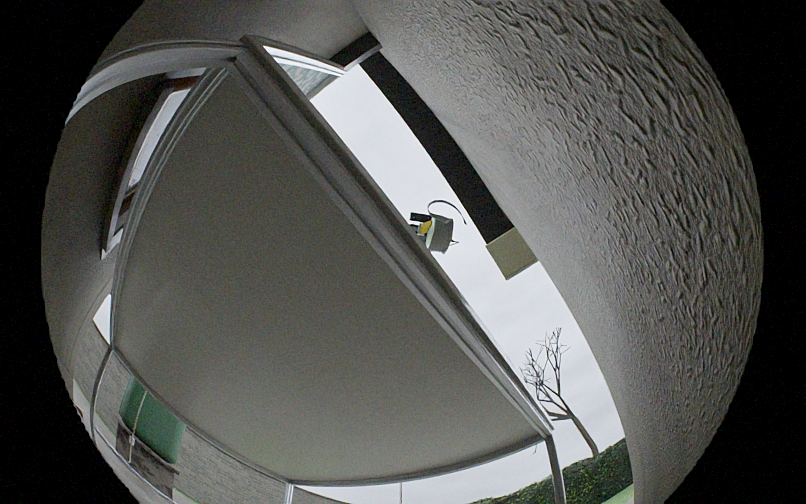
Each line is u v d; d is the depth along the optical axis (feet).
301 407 2.161
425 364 1.815
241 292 1.555
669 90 0.186
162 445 3.542
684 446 0.228
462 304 1.571
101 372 1.607
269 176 1.227
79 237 1.176
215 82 0.904
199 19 0.972
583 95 0.513
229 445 3.185
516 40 0.604
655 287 0.617
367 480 3.265
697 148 0.191
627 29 0.173
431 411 2.126
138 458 2.190
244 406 2.281
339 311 1.600
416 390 1.966
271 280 1.507
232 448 3.253
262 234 1.372
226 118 1.070
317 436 2.469
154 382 2.476
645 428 0.916
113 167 1.447
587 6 0.216
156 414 4.121
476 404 2.091
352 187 1.156
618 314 1.188
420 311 1.594
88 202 1.169
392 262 1.323
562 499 1.592
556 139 0.911
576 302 2.631
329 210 1.315
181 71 1.453
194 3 0.684
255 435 2.683
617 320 1.247
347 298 1.555
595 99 0.471
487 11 0.581
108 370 6.742
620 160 0.535
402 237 1.364
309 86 2.846
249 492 10.601
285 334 1.707
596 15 0.219
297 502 12.854
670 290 0.506
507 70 0.864
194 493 6.755
